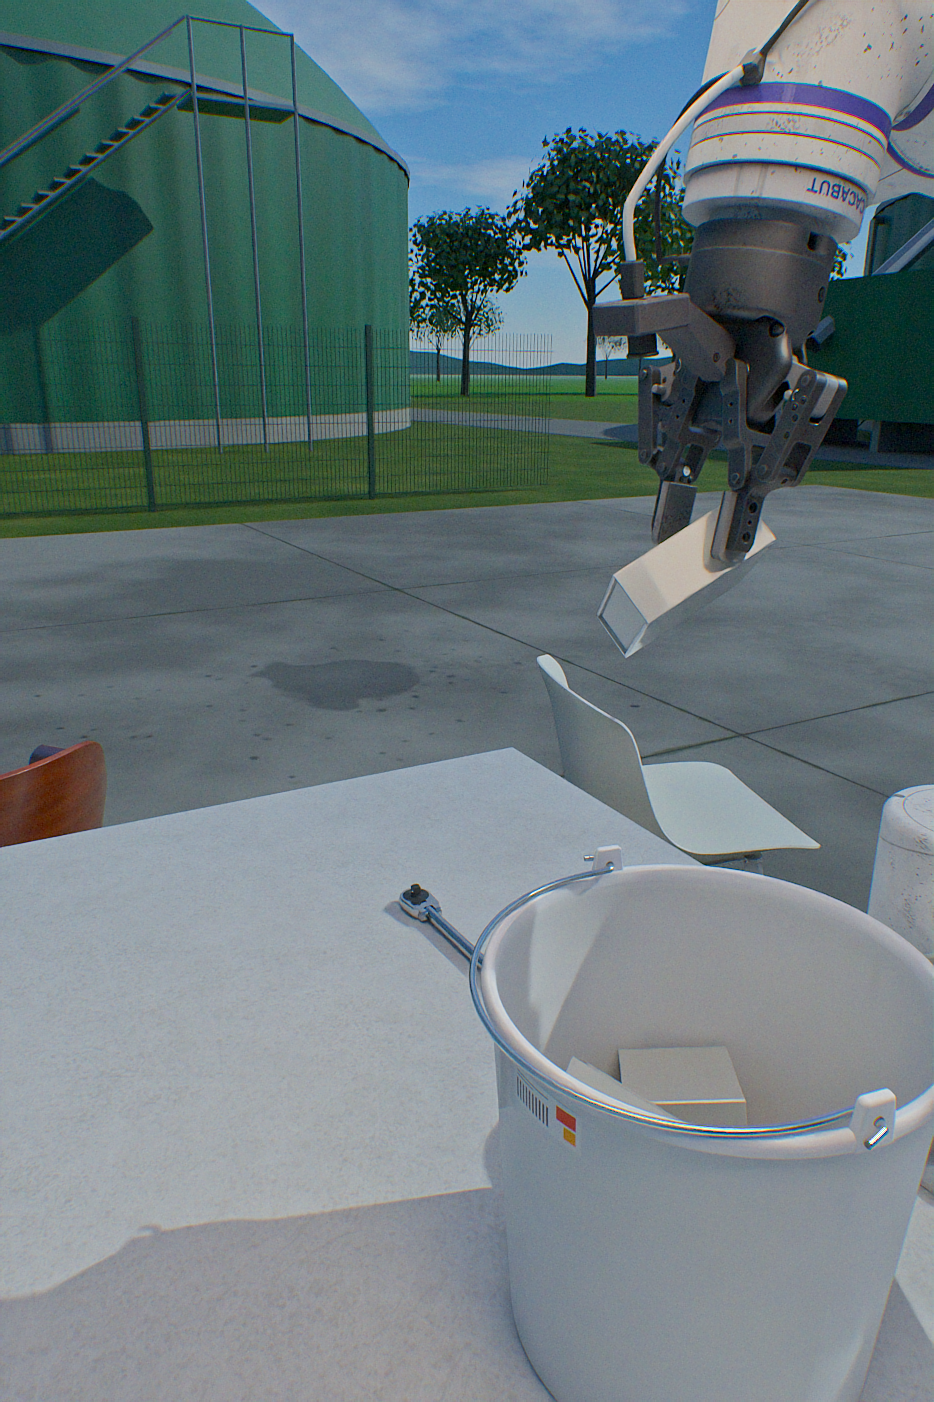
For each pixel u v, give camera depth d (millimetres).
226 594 6526
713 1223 547
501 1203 833
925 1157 595
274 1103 944
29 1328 723
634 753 1891
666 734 4050
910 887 857
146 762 3716
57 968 1154
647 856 1432
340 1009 1083
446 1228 808
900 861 864
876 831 3203
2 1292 751
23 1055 1008
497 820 1544
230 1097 951
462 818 1549
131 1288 754
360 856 1425
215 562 7615
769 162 487
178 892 1323
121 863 1400
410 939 1218
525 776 1713
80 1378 688
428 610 6135
